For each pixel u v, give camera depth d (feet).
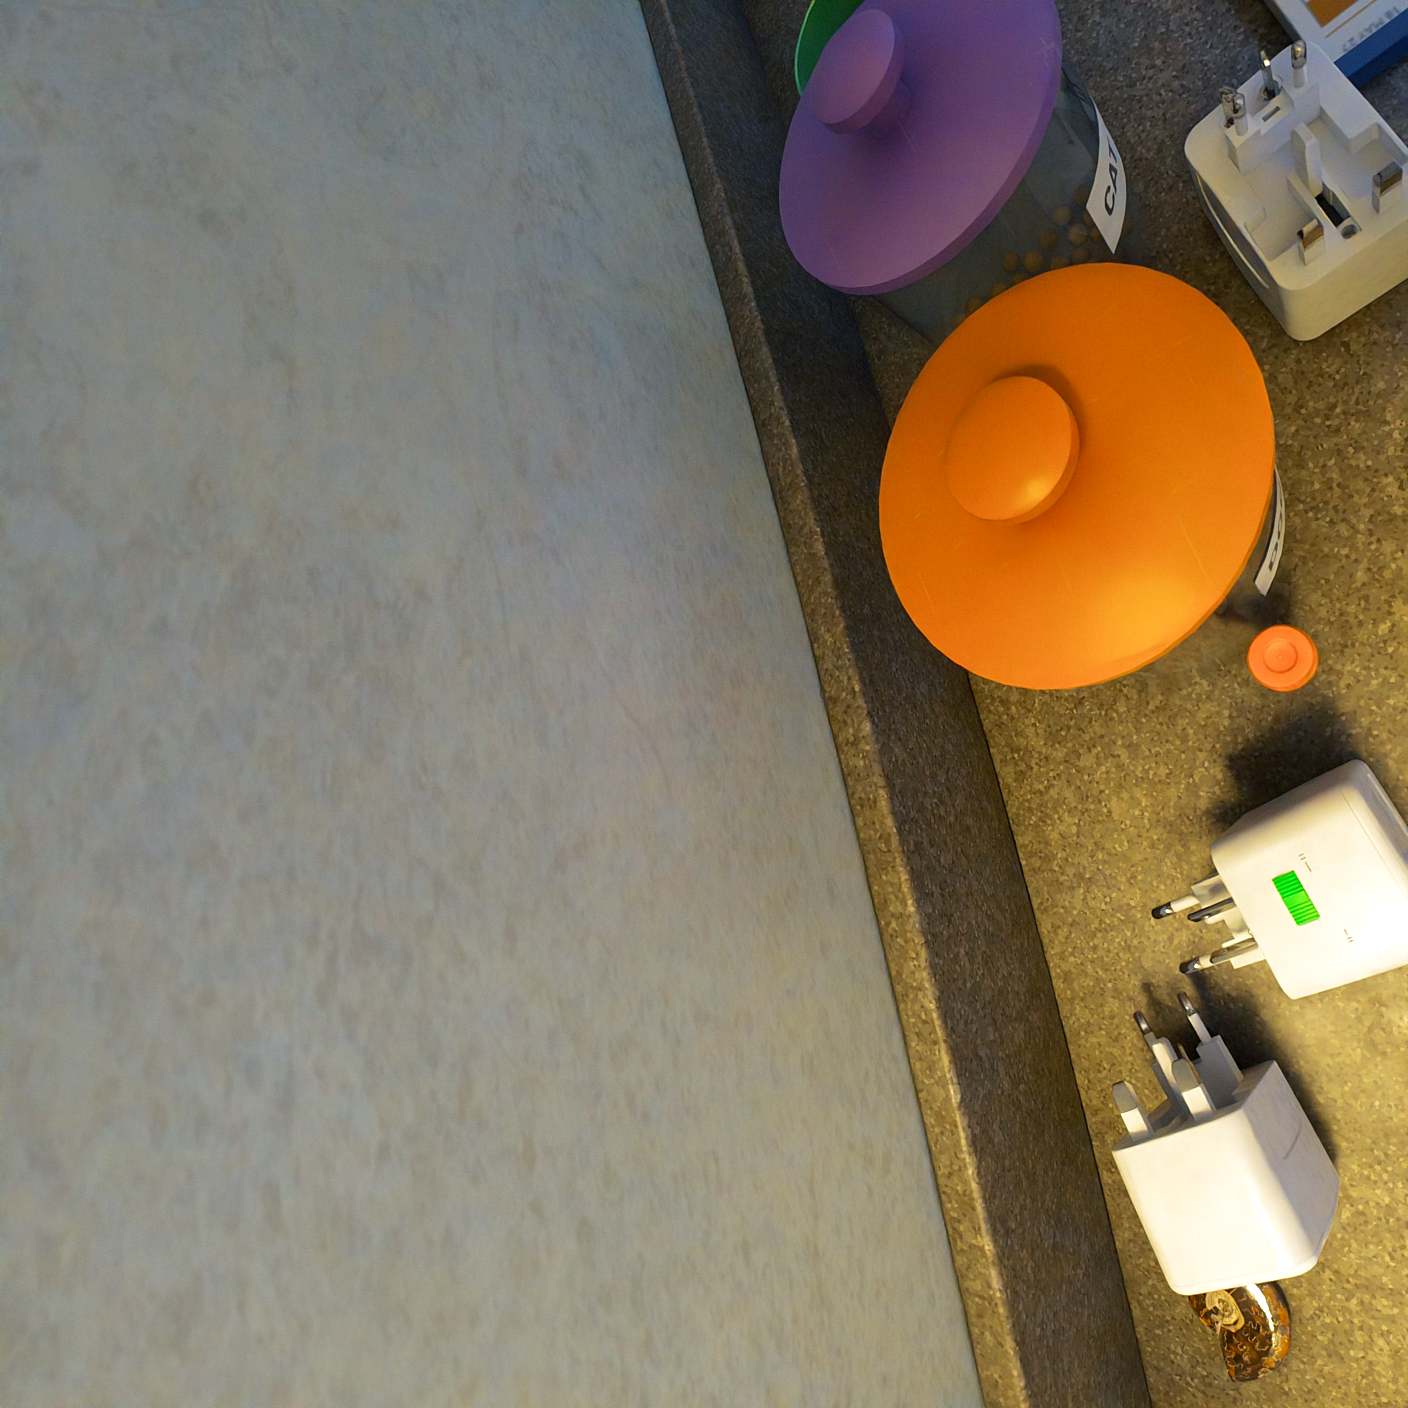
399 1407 0.355
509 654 0.576
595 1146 0.491
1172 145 0.816
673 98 1.102
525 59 0.874
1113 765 0.889
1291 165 0.640
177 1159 0.329
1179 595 0.482
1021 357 0.571
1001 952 0.864
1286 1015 0.729
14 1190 0.280
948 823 0.868
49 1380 0.265
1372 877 0.509
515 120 0.814
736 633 0.790
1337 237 0.596
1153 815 0.849
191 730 0.399
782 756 0.778
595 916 0.555
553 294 0.758
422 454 0.576
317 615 0.475
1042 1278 0.716
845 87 0.605
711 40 1.216
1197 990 0.802
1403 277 0.635
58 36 0.449
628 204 0.928
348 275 0.576
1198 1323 0.772
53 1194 0.290
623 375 0.797
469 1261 0.408
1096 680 0.536
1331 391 0.702
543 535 0.641
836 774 0.837
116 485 0.406
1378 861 0.506
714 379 0.930
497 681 0.561
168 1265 0.311
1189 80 0.795
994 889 0.901
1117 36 0.859
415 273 0.630
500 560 0.599
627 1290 0.469
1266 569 0.593
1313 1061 0.705
